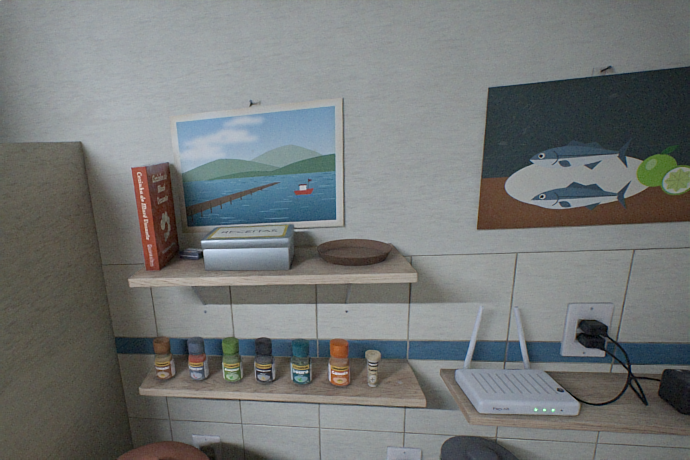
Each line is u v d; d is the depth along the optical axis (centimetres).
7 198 67.8
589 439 88.0
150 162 89.6
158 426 109.4
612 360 82.6
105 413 98.0
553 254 79.0
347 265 72.5
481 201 78.5
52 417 77.7
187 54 81.8
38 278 75.0
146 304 99.5
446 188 79.7
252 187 86.2
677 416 69.9
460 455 83.0
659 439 85.1
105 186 93.2
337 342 82.2
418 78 75.3
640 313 79.0
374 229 84.5
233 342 86.1
